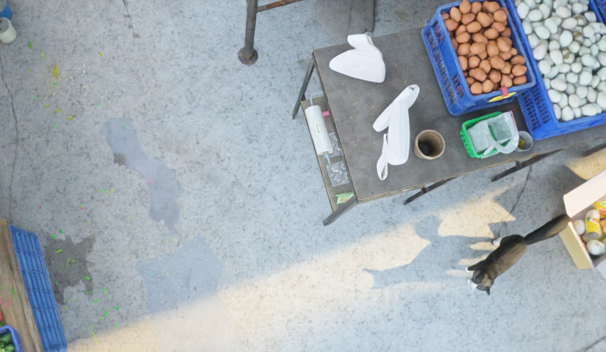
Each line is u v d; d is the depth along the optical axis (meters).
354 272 2.845
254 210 2.850
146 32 2.985
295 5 3.127
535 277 2.957
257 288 2.769
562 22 2.156
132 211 2.775
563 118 2.107
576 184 3.104
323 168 2.628
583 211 3.071
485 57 2.094
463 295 2.888
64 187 2.760
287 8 3.117
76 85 2.877
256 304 2.752
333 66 2.194
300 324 2.757
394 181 2.153
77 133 2.825
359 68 2.148
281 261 2.812
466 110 2.228
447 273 2.903
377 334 2.792
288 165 2.923
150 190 2.808
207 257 2.770
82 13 2.965
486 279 2.588
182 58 2.979
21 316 2.229
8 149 2.765
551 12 2.214
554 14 2.166
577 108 2.102
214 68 2.988
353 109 2.196
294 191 2.897
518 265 2.959
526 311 2.911
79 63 2.904
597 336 2.930
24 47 2.887
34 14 2.932
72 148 2.806
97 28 2.957
